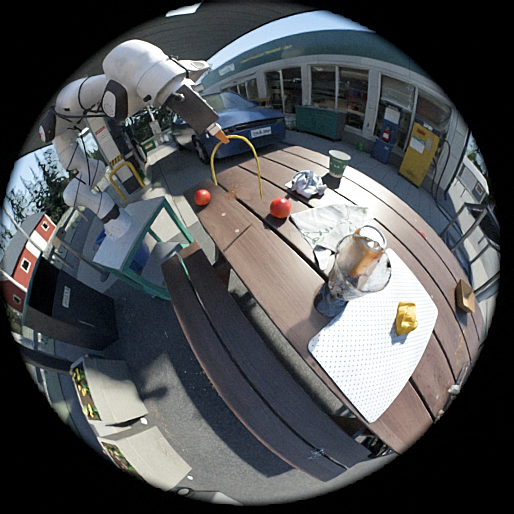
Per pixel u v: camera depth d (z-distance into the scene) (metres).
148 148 5.944
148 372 0.713
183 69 0.085
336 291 0.166
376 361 0.156
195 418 0.521
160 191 2.157
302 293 0.267
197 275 0.652
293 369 0.689
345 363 0.175
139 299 1.079
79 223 3.023
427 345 0.118
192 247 0.750
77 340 0.492
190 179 2.158
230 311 0.544
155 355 0.798
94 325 0.640
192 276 0.653
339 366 0.175
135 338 0.874
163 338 0.876
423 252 0.244
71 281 0.601
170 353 0.810
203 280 0.634
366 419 0.089
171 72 0.079
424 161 1.005
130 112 0.130
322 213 0.369
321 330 0.219
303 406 0.302
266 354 0.438
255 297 0.277
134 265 1.117
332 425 0.219
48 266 0.385
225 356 0.449
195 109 0.133
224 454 0.321
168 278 0.664
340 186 0.438
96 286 1.234
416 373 0.096
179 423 0.479
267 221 0.382
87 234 2.164
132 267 1.130
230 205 0.440
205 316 0.544
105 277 1.276
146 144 5.692
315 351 0.200
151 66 0.055
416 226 0.297
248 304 0.967
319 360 0.190
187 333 0.508
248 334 0.487
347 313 0.224
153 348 0.830
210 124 0.157
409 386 0.087
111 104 0.084
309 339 0.218
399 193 1.419
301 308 0.251
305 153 0.624
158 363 0.762
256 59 2.110
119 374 0.573
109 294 1.145
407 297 0.200
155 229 1.573
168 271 0.687
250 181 0.506
